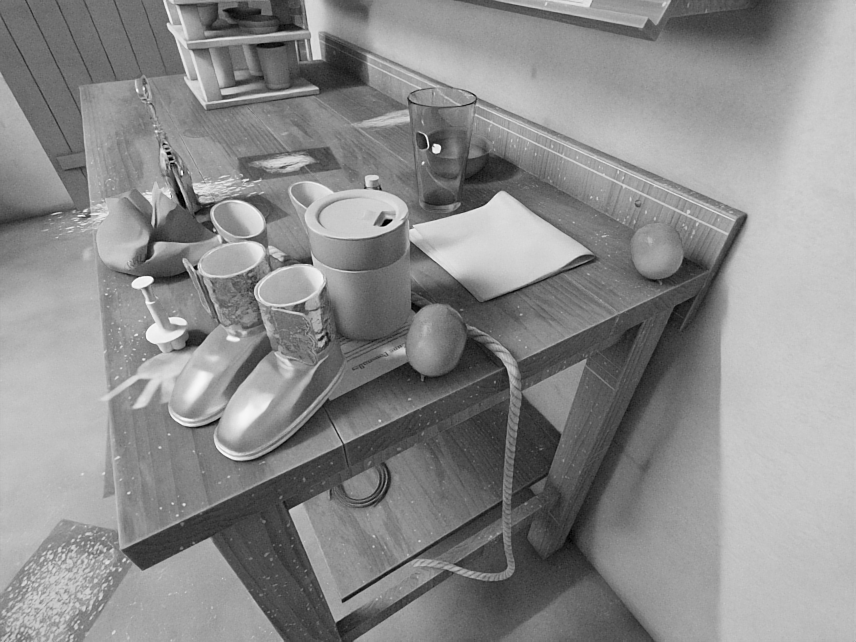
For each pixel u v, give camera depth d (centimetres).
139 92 51.9
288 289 36.5
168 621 95.8
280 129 90.2
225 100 99.7
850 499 51.6
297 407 35.9
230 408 35.0
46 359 152.5
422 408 38.8
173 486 33.1
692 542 75.0
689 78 51.1
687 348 63.2
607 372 65.3
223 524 33.8
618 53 57.4
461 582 101.7
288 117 95.8
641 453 78.2
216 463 34.5
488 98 81.3
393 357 43.0
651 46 53.6
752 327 54.5
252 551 40.5
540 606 98.3
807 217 46.0
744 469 62.0
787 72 43.5
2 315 169.2
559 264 53.7
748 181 49.5
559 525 94.0
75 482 119.3
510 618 96.5
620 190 61.3
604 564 100.2
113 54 195.0
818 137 43.1
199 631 94.5
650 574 87.5
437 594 99.9
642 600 92.6
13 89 185.5
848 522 52.6
